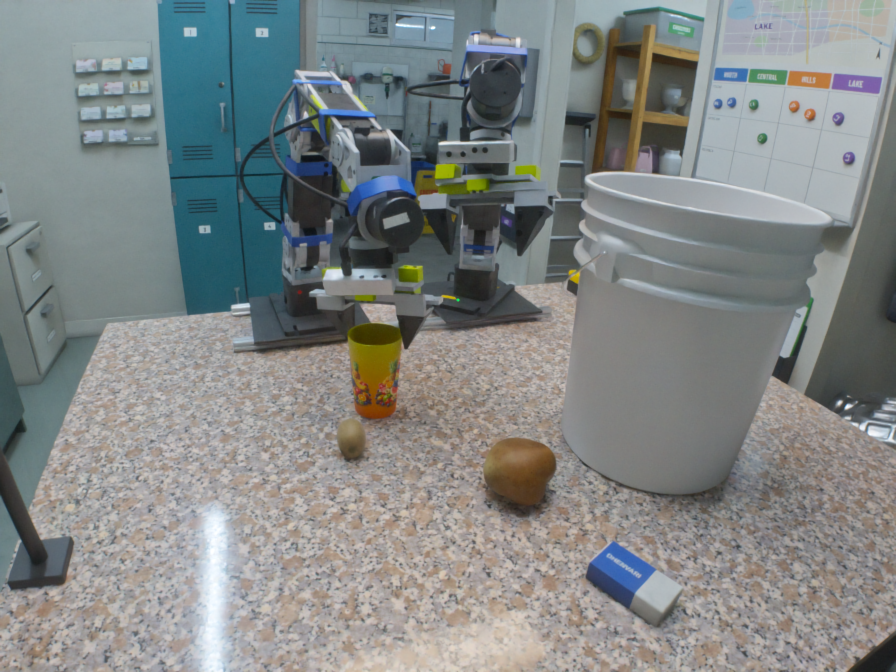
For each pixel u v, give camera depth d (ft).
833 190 3.934
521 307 3.791
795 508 2.059
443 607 1.606
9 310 6.814
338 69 21.388
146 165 8.252
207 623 1.470
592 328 2.116
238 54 6.830
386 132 2.238
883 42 3.297
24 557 1.533
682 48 9.184
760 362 1.874
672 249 1.735
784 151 4.338
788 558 1.801
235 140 7.349
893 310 4.259
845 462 2.356
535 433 2.523
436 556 1.800
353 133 2.147
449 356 3.215
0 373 5.661
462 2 16.155
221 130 7.166
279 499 2.005
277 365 2.985
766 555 1.820
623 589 1.613
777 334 1.845
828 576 1.707
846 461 2.363
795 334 4.433
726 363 1.837
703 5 10.328
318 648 1.438
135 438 2.266
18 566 1.495
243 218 7.787
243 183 2.741
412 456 2.312
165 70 6.588
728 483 2.215
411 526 1.927
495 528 1.940
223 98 7.004
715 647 1.470
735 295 1.717
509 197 2.242
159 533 1.777
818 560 1.783
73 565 1.586
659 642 1.496
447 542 1.864
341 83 2.587
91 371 2.766
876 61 3.383
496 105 1.969
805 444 2.499
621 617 1.585
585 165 10.450
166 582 1.588
